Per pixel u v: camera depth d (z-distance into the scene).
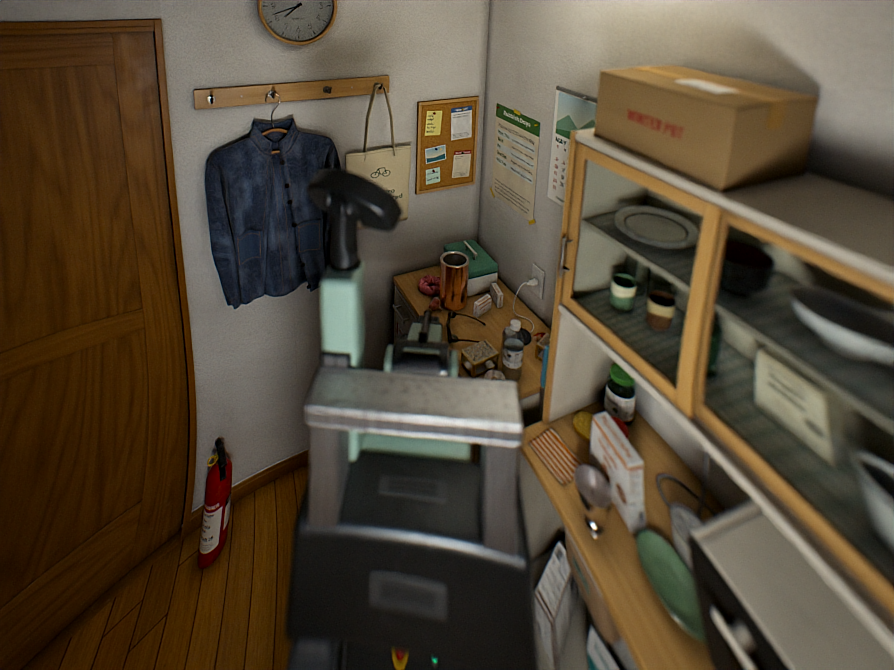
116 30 1.599
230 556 2.017
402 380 1.038
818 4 1.045
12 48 1.517
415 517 1.032
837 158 1.039
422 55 2.089
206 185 1.775
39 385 1.763
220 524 1.993
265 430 2.144
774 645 1.022
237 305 1.900
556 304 1.407
